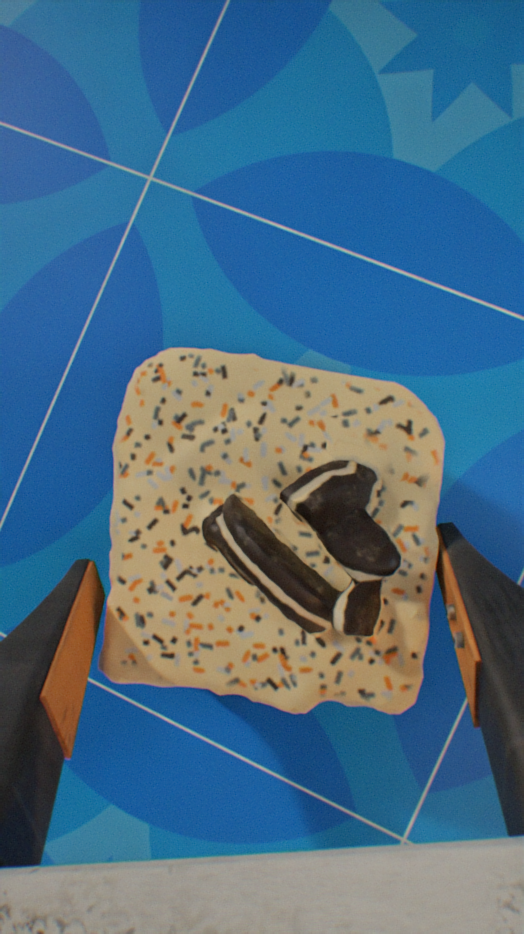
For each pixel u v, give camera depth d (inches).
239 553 6.78
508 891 4.15
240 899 4.32
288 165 8.96
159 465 7.36
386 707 6.88
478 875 4.25
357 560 6.75
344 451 6.94
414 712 8.39
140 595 7.35
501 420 8.40
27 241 9.47
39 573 9.20
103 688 8.99
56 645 6.63
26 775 5.68
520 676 5.54
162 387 7.34
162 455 7.37
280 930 4.15
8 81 9.63
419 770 8.34
